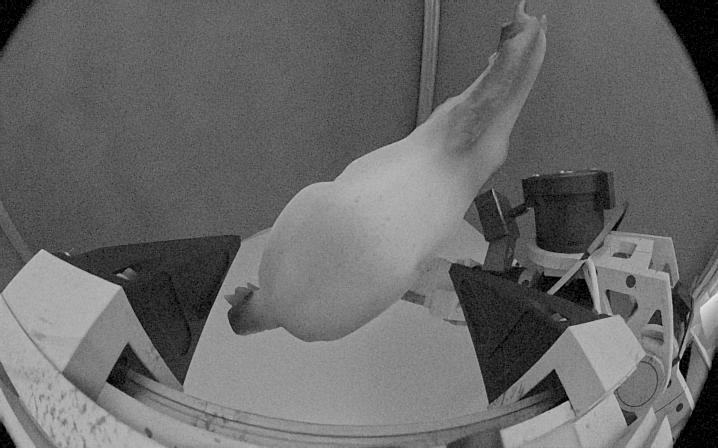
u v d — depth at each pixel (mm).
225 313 463
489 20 315
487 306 71
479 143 70
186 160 424
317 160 580
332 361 395
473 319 79
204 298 67
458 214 81
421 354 395
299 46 381
